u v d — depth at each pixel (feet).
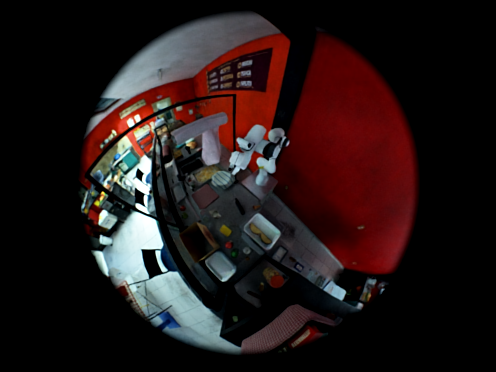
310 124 2.395
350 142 1.560
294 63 1.069
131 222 3.350
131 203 3.682
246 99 3.769
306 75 1.309
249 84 2.968
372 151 1.013
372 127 0.733
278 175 5.236
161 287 1.654
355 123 1.145
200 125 0.976
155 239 3.516
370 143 0.987
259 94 3.073
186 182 2.937
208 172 3.325
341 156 2.027
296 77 1.414
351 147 1.599
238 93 3.829
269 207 6.064
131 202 3.723
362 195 1.695
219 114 1.123
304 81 1.514
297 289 0.526
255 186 3.977
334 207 2.969
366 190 1.518
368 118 0.718
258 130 1.383
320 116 1.948
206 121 1.017
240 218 2.517
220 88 4.448
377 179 1.066
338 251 3.211
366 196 1.548
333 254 3.635
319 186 3.318
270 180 4.254
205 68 3.787
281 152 4.203
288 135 3.387
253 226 2.043
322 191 3.275
